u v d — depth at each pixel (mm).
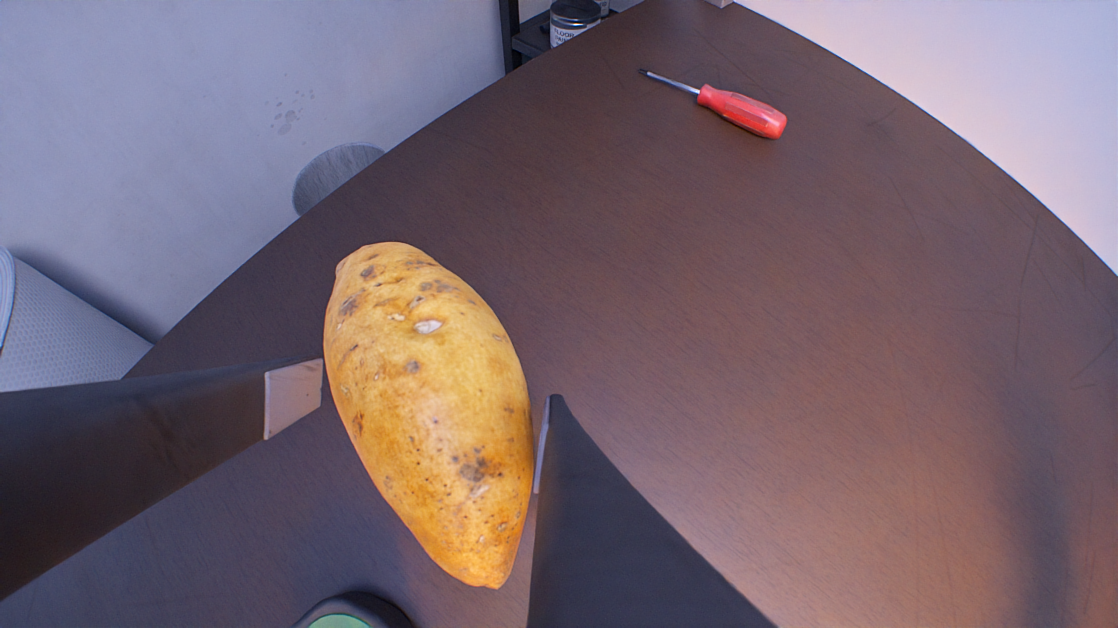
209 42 734
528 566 253
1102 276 353
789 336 319
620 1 1261
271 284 336
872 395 298
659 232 358
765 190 381
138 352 730
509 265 344
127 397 57
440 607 240
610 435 288
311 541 254
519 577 250
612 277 340
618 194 375
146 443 59
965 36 359
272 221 1162
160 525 249
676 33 493
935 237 365
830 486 271
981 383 300
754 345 316
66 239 697
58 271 712
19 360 436
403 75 1203
